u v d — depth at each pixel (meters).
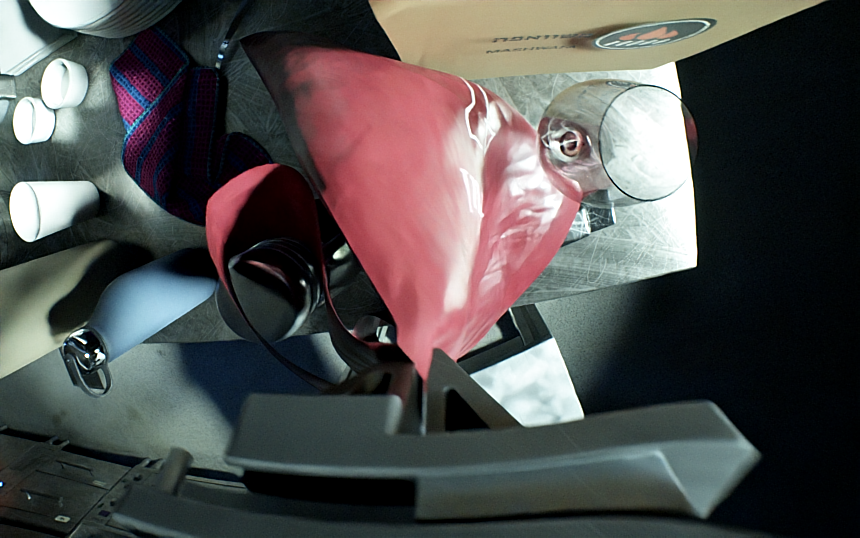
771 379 1.079
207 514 0.055
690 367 1.141
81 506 1.404
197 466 1.786
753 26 0.203
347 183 0.156
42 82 0.477
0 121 0.567
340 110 0.191
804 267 1.006
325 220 0.280
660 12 0.169
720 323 1.094
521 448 0.055
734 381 1.108
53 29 0.462
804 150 0.958
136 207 0.508
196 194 0.474
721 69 0.978
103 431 1.950
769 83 0.952
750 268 1.044
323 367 1.493
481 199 0.254
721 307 1.086
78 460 1.760
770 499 1.144
